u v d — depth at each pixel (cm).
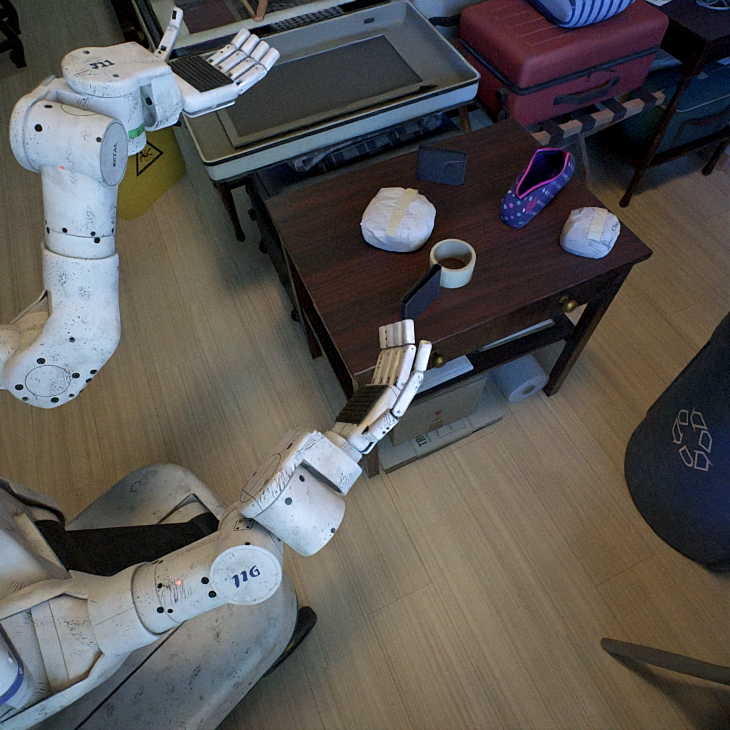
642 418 157.3
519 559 137.6
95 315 63.5
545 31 141.8
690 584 132.5
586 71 145.2
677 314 176.9
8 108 262.5
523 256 107.1
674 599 130.9
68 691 52.4
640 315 177.4
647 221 200.5
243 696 104.3
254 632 97.6
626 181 213.0
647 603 130.7
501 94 145.3
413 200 107.8
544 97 146.5
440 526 143.1
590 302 124.2
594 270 104.2
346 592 135.3
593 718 118.8
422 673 125.0
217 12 152.2
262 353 176.3
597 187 211.9
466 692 122.5
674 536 132.2
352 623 131.4
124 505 111.8
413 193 109.0
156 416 165.4
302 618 118.3
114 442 161.2
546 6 140.8
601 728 117.7
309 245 111.6
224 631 97.9
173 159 217.8
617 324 175.8
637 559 136.3
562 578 134.7
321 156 136.9
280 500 52.4
